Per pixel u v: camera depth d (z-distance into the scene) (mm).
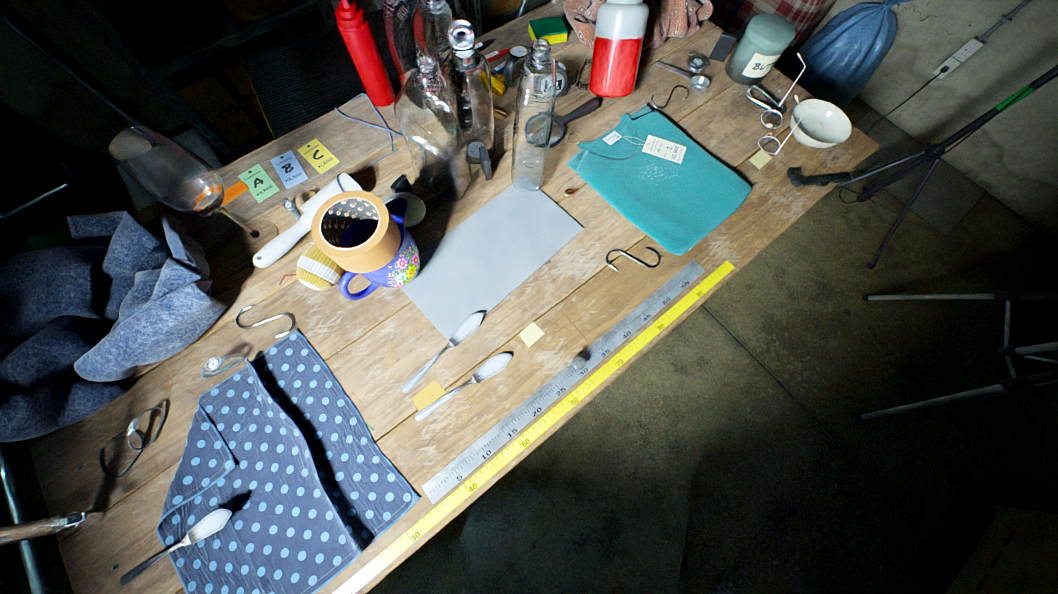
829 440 1366
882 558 1235
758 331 1510
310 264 546
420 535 479
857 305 1562
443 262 613
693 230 635
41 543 1188
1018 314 1566
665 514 1269
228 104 1474
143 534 471
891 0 1490
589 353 568
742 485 1306
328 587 457
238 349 559
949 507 1294
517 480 1295
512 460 514
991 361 1489
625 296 605
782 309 1547
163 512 471
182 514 479
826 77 1707
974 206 1763
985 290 1603
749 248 642
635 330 583
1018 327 1545
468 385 549
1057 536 1037
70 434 510
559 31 792
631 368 1444
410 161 690
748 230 655
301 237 628
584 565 1211
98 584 451
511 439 524
